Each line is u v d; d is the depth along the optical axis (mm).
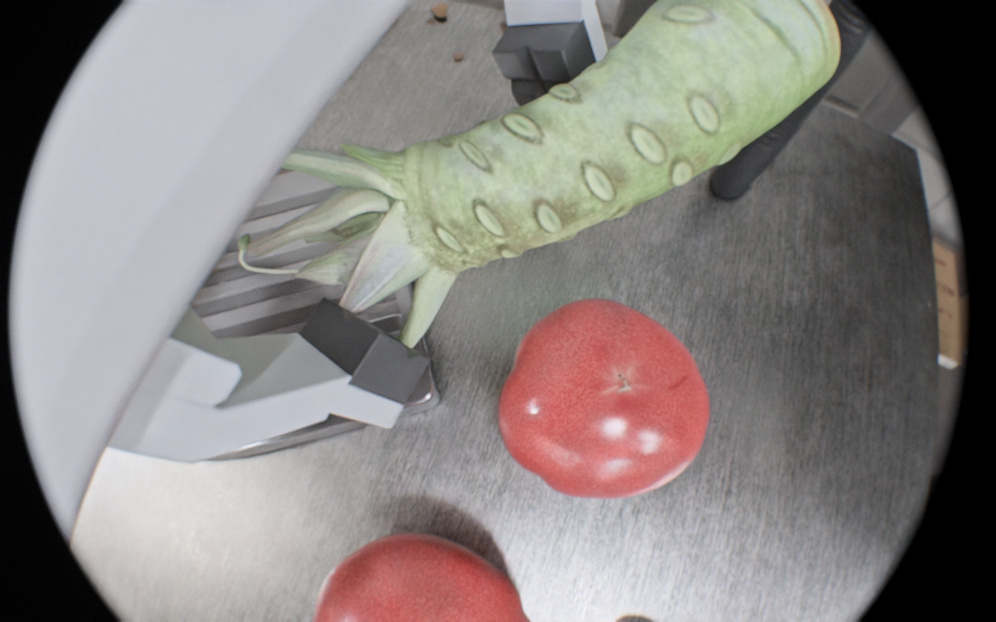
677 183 72
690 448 157
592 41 80
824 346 216
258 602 179
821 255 235
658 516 190
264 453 202
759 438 201
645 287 229
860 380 209
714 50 59
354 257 84
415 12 309
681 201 248
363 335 66
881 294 226
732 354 216
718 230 241
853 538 182
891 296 226
